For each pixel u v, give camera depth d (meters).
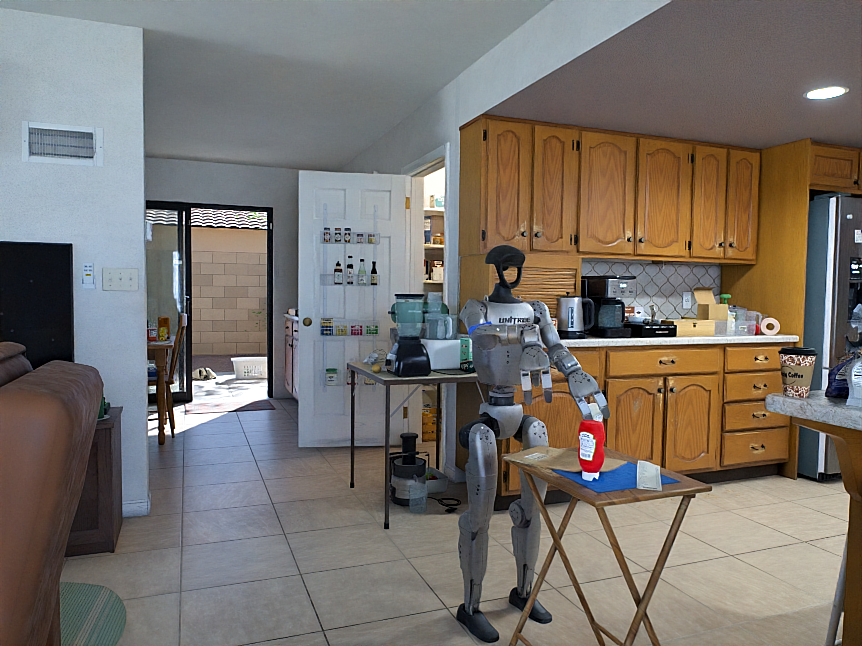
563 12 2.692
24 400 0.947
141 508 3.207
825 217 3.839
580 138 3.668
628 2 2.295
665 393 3.612
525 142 3.531
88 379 1.230
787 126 3.620
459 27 3.058
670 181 3.912
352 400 3.689
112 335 3.126
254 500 3.471
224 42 3.275
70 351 2.849
